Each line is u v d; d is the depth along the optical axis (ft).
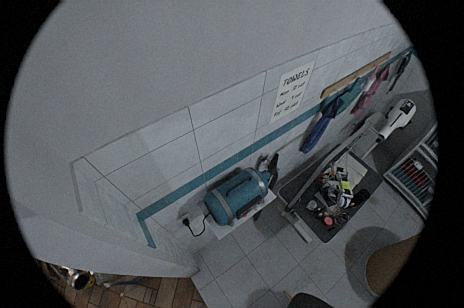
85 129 1.340
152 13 1.086
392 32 3.565
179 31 1.266
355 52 3.075
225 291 5.782
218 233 3.175
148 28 1.136
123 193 2.058
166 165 2.173
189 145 2.167
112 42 1.069
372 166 8.266
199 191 3.194
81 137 1.361
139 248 1.957
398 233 6.425
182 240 4.618
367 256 6.098
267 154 3.886
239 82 1.955
